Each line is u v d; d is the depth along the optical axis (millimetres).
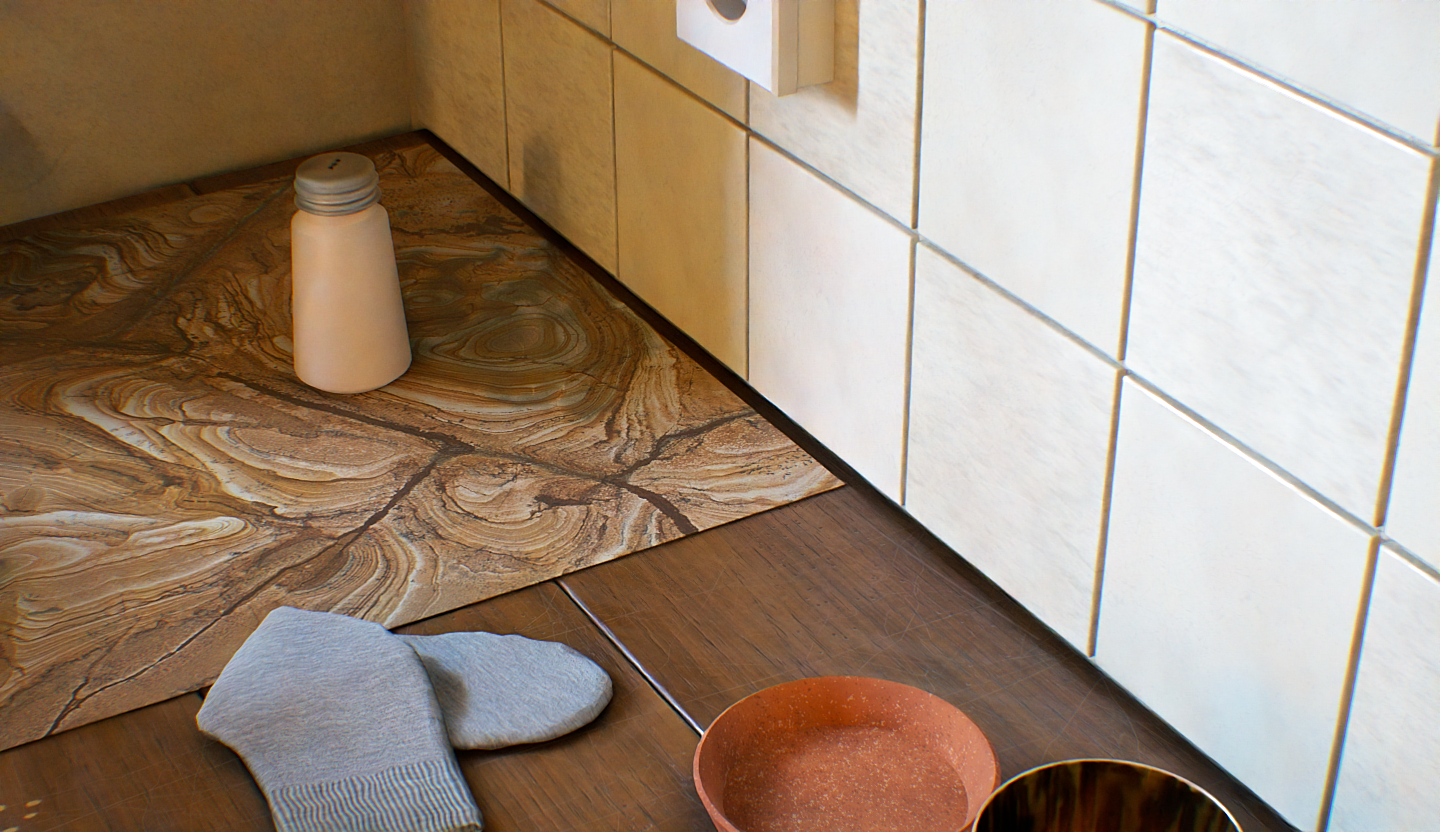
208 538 942
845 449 975
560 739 820
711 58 990
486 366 1073
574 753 813
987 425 869
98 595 905
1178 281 740
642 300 1142
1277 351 704
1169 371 757
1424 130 621
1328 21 644
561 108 1148
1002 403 855
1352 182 653
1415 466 661
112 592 907
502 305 1129
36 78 1237
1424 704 682
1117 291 772
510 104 1206
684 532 941
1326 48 648
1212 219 716
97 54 1250
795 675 853
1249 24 675
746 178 993
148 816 783
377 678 825
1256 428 724
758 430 1015
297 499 969
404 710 816
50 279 1167
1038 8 769
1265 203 691
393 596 902
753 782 789
